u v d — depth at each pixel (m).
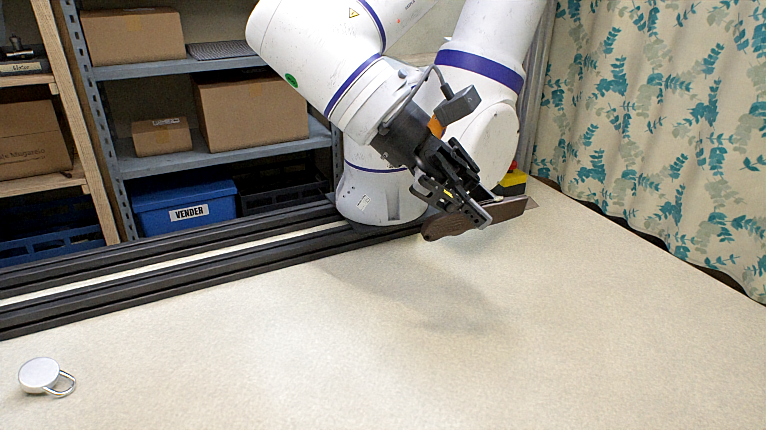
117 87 2.030
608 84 1.063
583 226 1.091
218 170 2.224
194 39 2.074
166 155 1.950
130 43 1.709
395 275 0.930
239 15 2.108
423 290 0.891
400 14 0.612
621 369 0.730
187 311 0.838
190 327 0.804
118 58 1.712
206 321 0.817
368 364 0.736
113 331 0.795
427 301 0.864
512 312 0.840
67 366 0.730
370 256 0.985
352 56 0.562
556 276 0.929
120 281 0.844
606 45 1.036
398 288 0.896
